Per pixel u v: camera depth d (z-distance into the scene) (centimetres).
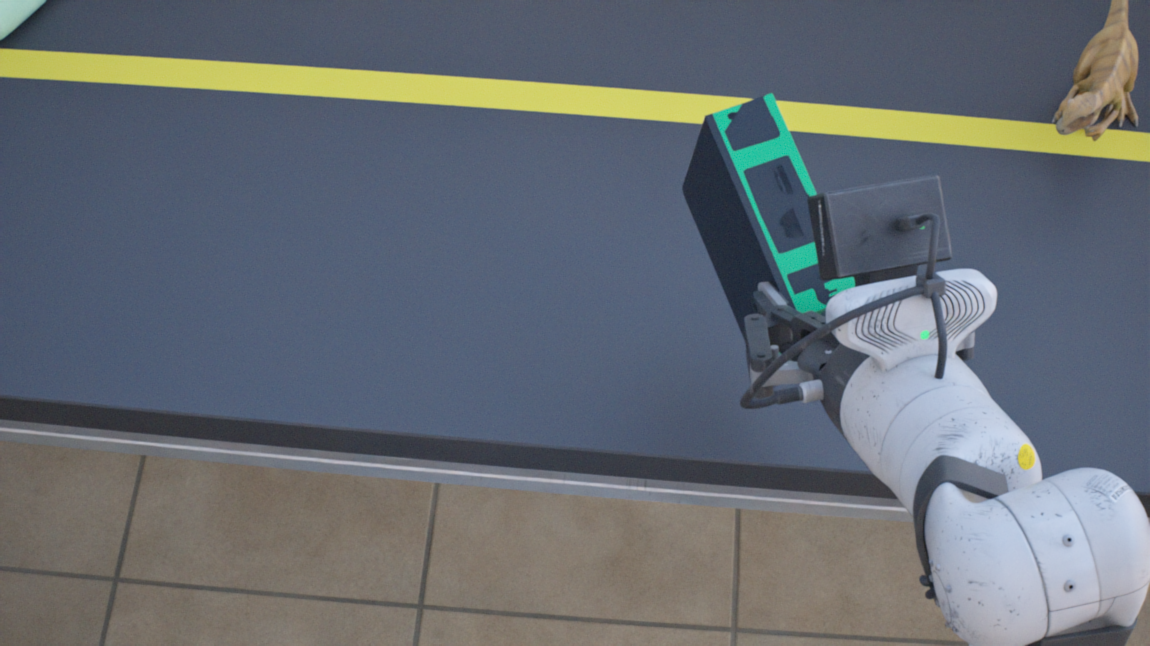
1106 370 142.0
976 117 156.6
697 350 142.5
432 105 156.2
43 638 209.4
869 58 160.2
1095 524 90.8
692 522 219.9
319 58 159.1
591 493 143.5
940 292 103.5
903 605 213.9
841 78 158.8
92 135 153.9
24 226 148.3
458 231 148.6
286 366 141.0
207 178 151.4
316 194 150.6
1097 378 141.6
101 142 153.5
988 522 91.6
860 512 142.4
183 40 160.2
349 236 148.2
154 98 156.3
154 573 214.6
